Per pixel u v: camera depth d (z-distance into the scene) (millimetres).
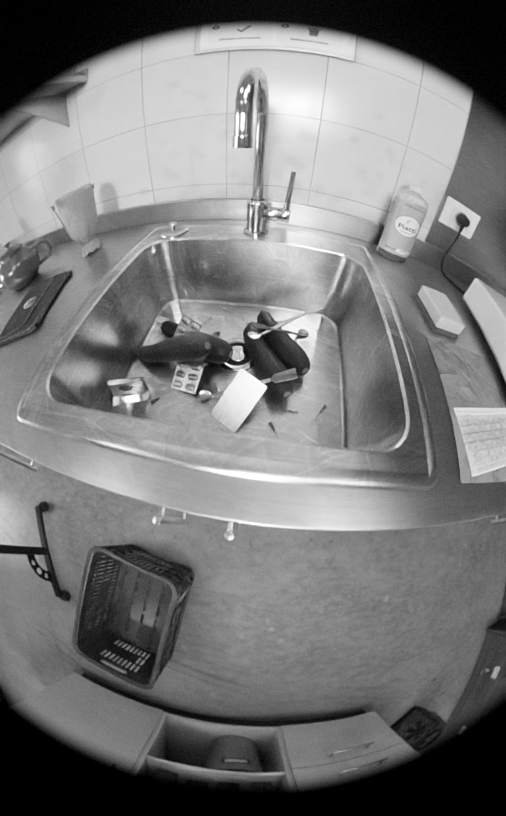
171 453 209
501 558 785
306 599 822
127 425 220
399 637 670
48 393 235
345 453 217
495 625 499
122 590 783
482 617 598
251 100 102
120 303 382
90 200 313
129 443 210
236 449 215
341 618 766
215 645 695
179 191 419
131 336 443
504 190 160
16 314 307
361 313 402
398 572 859
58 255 447
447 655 519
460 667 418
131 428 219
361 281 407
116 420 222
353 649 670
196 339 366
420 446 222
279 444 219
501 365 276
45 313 313
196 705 479
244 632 738
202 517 989
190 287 529
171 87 137
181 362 438
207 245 430
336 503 197
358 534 965
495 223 261
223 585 848
